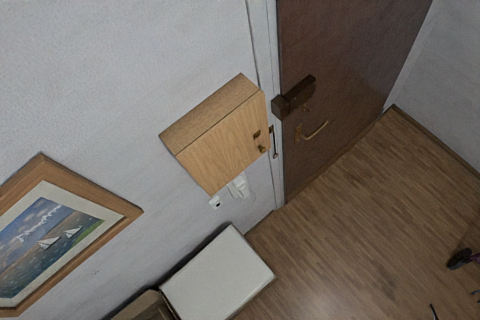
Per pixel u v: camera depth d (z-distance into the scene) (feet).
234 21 1.882
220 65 2.102
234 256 4.414
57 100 1.453
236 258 4.397
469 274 5.561
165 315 4.963
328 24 2.474
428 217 6.192
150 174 2.496
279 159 4.337
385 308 5.628
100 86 1.575
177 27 1.633
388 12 3.080
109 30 1.379
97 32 1.345
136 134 2.038
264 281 4.201
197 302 4.226
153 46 1.620
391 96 6.549
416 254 5.935
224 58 2.077
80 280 3.000
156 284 4.897
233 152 2.568
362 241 6.244
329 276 6.072
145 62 1.662
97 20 1.303
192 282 4.356
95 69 1.480
